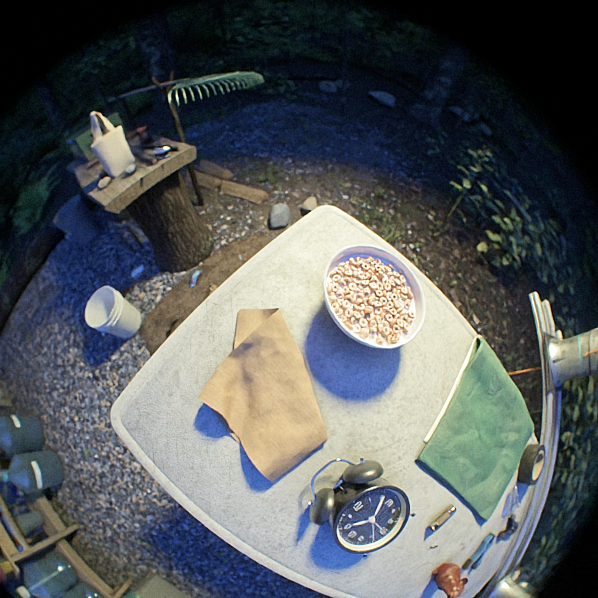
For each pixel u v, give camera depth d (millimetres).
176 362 314
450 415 288
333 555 245
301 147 1503
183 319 1105
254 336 293
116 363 1053
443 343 324
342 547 202
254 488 275
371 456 285
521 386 1010
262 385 293
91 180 568
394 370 313
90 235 1227
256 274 346
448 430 282
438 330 329
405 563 229
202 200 1267
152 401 300
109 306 1000
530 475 206
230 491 273
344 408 301
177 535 848
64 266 1221
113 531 809
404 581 215
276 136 1560
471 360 301
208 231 1188
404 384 308
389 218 1285
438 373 312
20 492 554
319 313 332
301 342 322
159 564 778
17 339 1076
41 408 967
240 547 250
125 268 1195
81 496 850
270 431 272
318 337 324
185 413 298
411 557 232
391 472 278
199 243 1110
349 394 306
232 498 271
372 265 298
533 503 193
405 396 304
